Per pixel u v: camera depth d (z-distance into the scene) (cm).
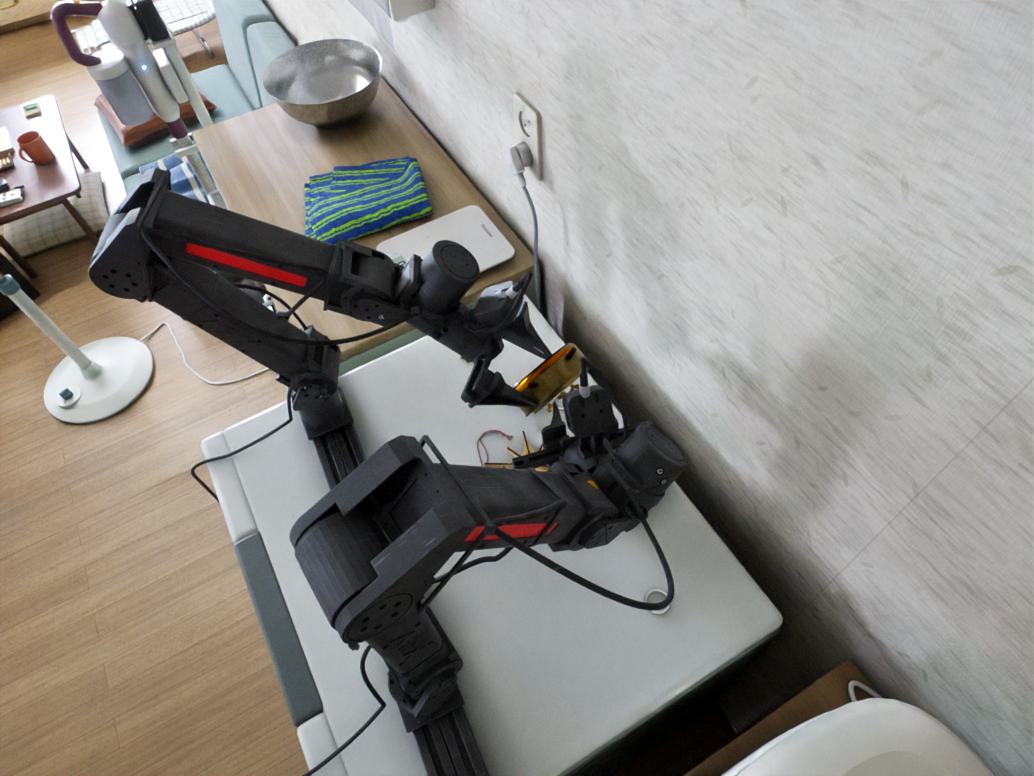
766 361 75.7
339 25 178.9
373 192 131.8
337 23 179.9
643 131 76.9
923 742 59.3
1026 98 40.2
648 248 87.7
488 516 47.8
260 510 94.5
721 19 58.8
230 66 295.8
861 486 70.6
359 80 154.5
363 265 75.9
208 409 214.5
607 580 85.8
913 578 69.8
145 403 217.4
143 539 190.0
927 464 60.8
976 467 56.0
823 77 52.2
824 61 51.5
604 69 78.2
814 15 50.5
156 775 155.8
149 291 70.3
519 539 54.5
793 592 94.7
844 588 82.4
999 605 60.7
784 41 54.0
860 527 74.0
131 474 202.5
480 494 48.4
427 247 123.8
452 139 138.3
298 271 72.1
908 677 78.7
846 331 62.4
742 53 58.5
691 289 82.9
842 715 62.4
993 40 40.4
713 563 86.2
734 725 146.5
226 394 217.4
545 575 86.7
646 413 112.6
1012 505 54.5
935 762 58.2
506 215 129.9
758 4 54.6
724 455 94.6
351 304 76.7
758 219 66.2
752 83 59.0
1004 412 51.3
